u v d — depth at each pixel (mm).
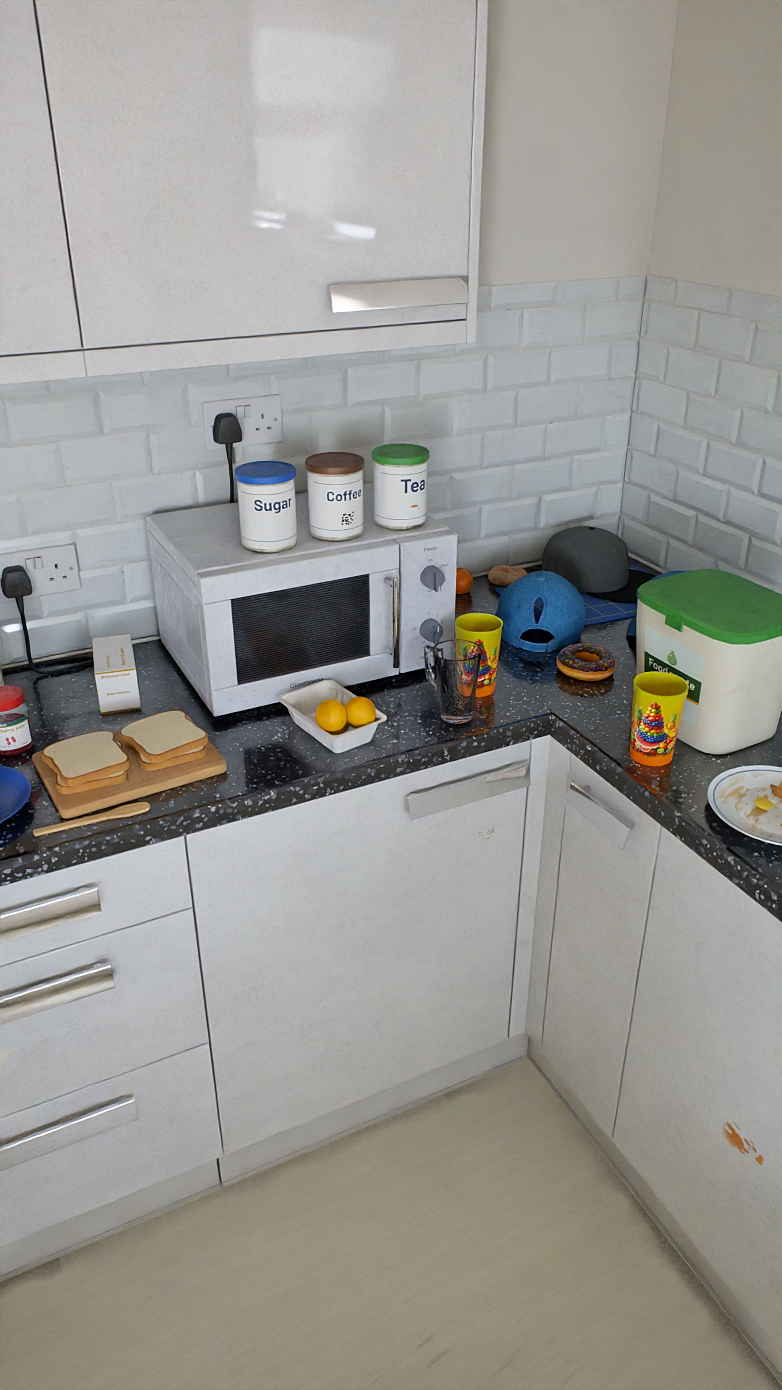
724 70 1816
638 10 1848
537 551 2274
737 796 1465
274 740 1613
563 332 2060
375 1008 1827
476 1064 2132
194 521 1757
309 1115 1873
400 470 1665
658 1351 1669
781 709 1601
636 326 2134
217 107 1318
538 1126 2050
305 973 1708
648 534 2264
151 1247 1825
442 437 2044
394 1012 1855
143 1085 1651
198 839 1488
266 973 1667
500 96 1802
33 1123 1581
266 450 1882
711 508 2071
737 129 1819
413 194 1483
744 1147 1492
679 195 1976
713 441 2029
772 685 1541
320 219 1438
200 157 1334
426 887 1751
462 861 1763
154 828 1421
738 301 1892
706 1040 1519
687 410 2073
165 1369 1644
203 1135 1767
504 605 1929
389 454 1680
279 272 1445
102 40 1230
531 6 1758
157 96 1282
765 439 1905
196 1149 1774
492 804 1736
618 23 1841
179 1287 1761
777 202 1776
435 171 1483
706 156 1895
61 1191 1671
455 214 1525
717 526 2068
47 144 1251
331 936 1698
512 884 1850
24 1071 1528
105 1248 1822
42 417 1680
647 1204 1886
